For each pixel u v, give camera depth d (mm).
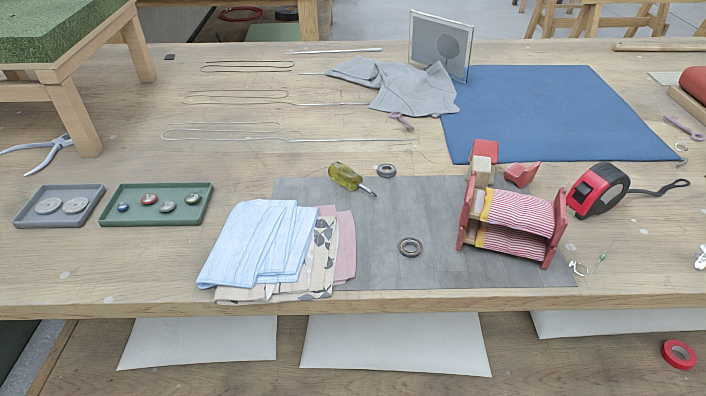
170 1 1725
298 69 1064
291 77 1031
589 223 650
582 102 926
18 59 661
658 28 2759
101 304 550
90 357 1121
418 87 947
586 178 639
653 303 567
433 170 752
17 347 1354
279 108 919
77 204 678
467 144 800
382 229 641
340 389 1053
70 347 1142
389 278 572
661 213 666
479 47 1161
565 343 1142
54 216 666
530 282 566
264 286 545
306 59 1109
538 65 1066
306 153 793
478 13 3782
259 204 654
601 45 1166
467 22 3613
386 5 3964
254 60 1107
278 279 549
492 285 563
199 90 984
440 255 602
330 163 769
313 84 1003
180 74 1047
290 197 698
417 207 678
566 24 2855
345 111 908
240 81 1017
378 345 1033
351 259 593
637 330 1109
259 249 574
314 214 634
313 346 1052
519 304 564
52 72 675
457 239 588
